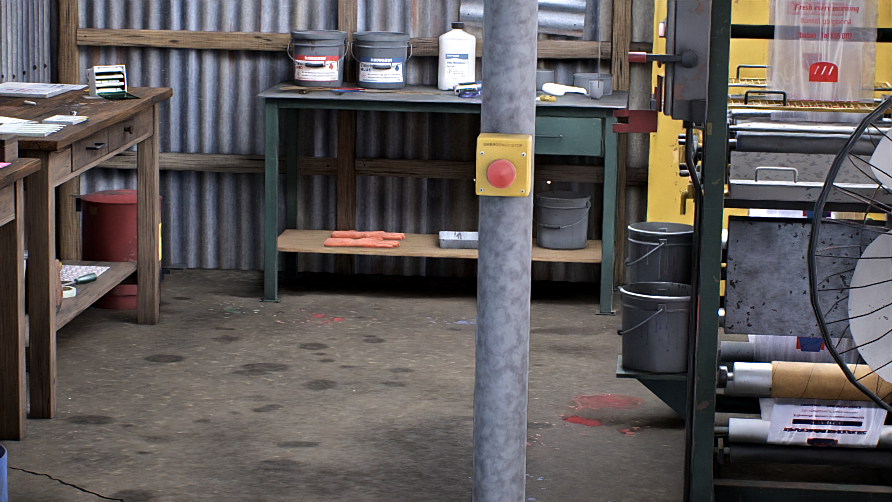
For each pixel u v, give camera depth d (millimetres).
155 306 8345
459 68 8955
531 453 6665
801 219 6128
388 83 8977
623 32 9124
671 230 7029
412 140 9339
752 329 6138
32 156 6816
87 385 7396
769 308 6124
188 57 9363
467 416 7089
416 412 7126
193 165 9387
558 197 9077
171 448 6640
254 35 9269
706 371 5632
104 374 7556
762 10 8586
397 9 9259
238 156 9364
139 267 8323
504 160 3062
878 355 3110
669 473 6478
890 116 6627
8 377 6659
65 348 7935
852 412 5476
